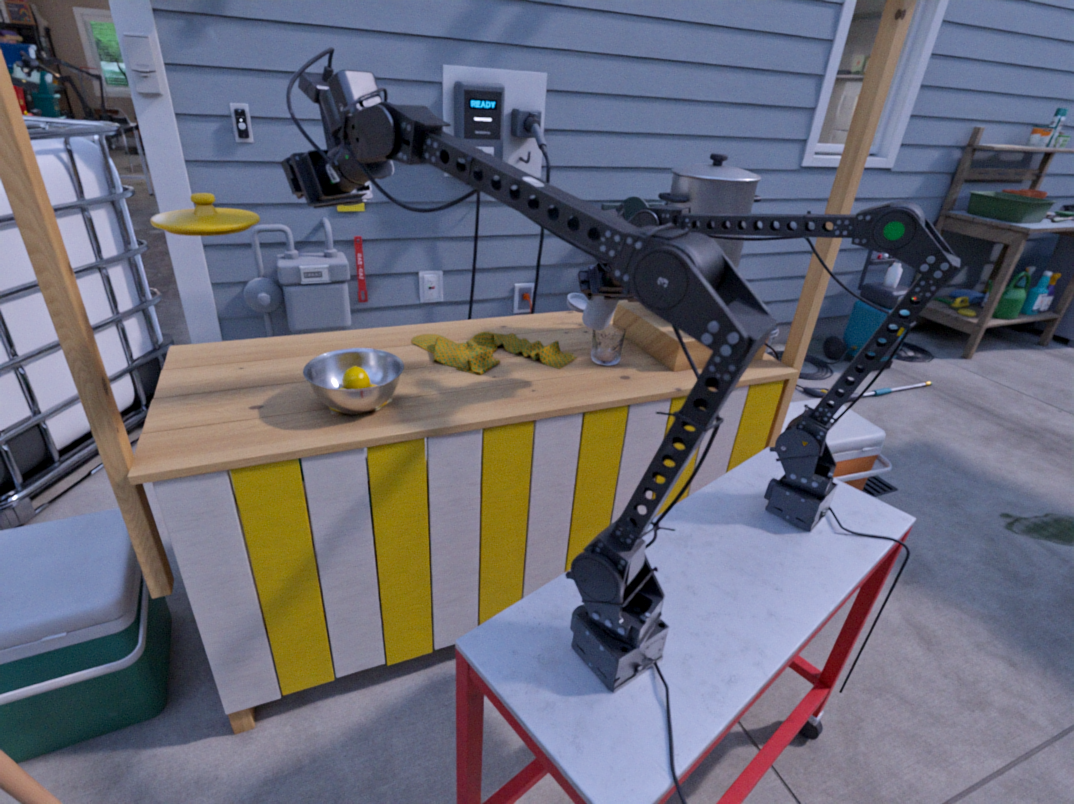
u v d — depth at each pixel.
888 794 1.348
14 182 0.759
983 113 3.605
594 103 2.628
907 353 3.853
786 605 0.913
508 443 1.271
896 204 0.853
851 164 1.313
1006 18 3.327
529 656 0.802
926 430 2.924
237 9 1.989
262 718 1.417
